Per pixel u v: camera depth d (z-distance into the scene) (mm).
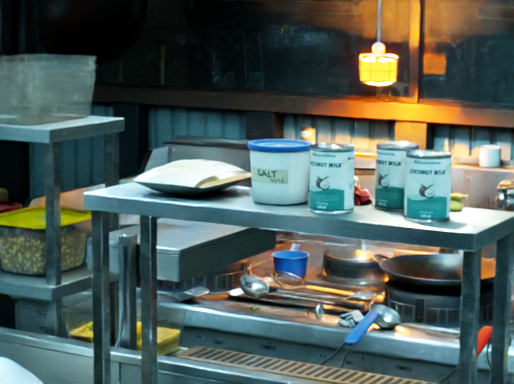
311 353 4593
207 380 2703
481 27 7942
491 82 7957
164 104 6147
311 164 2306
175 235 2962
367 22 8292
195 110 6191
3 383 1976
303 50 8529
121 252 2834
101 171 6490
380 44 5358
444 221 2230
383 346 4419
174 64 8824
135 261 2859
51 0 5814
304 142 2431
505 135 5493
